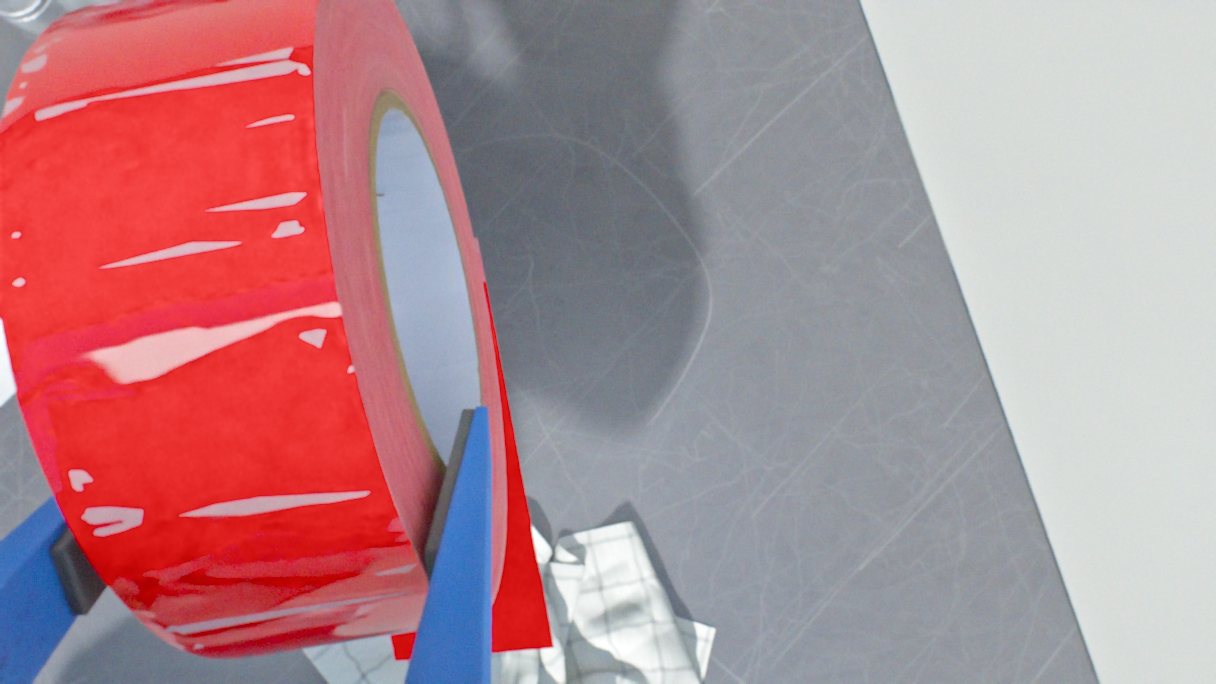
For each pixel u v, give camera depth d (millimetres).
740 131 533
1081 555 496
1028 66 413
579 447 512
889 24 520
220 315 95
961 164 492
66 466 98
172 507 101
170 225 96
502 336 514
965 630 517
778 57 539
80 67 105
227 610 112
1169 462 403
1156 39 337
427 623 91
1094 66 372
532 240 520
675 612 507
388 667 486
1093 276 414
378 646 493
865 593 515
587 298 519
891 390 526
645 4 536
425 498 116
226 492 100
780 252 529
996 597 520
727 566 511
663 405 517
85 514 101
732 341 522
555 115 527
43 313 96
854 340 527
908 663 513
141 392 96
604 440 513
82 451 98
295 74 100
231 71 101
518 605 203
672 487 513
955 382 529
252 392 96
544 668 470
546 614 203
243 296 95
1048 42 395
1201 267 350
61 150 99
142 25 109
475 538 103
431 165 161
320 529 103
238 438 98
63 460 98
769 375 522
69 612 107
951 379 529
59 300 96
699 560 511
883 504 520
